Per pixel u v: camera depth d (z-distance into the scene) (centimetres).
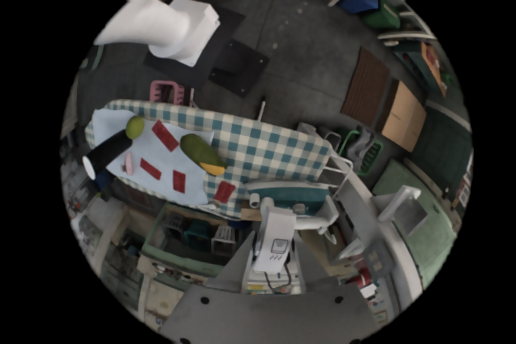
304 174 42.9
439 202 73.0
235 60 63.9
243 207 43.9
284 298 6.2
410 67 85.4
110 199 157.6
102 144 21.3
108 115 28.0
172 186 43.3
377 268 23.1
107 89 83.8
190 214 163.7
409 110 106.4
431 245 48.5
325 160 40.8
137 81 91.3
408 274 14.4
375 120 124.3
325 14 74.9
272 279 110.0
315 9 73.0
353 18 72.8
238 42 88.1
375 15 50.6
